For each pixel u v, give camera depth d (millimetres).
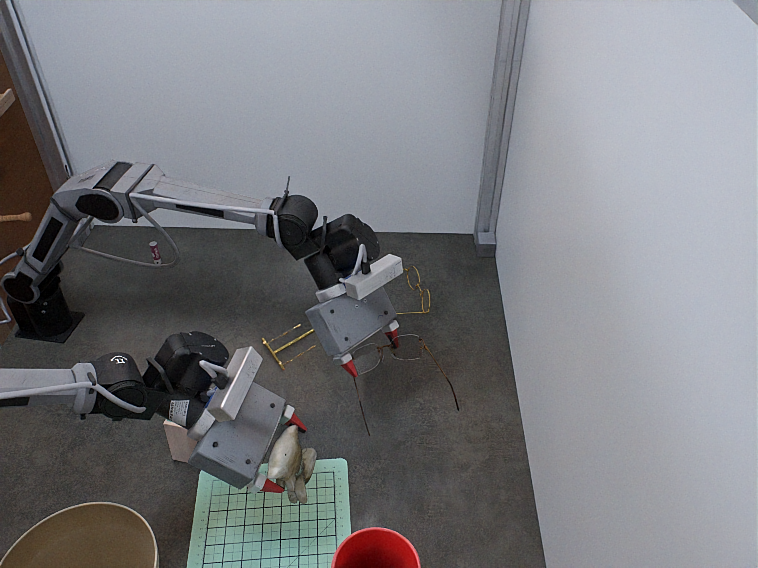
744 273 427
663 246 553
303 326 1267
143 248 1437
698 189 493
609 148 695
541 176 1006
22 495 1002
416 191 1418
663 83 562
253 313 1292
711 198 473
